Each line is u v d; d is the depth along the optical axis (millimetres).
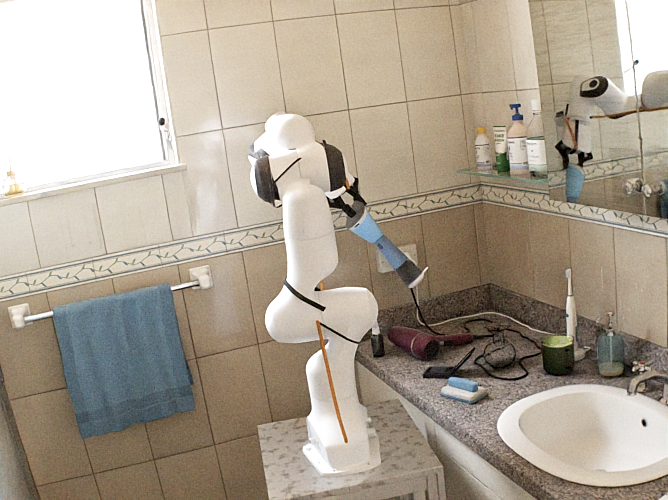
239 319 2284
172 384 2159
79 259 2086
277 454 1750
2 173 2041
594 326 2008
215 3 2095
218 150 2176
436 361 2151
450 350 2222
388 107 2336
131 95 2131
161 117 2053
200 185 2174
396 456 1661
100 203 2081
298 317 1624
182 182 2154
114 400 2090
